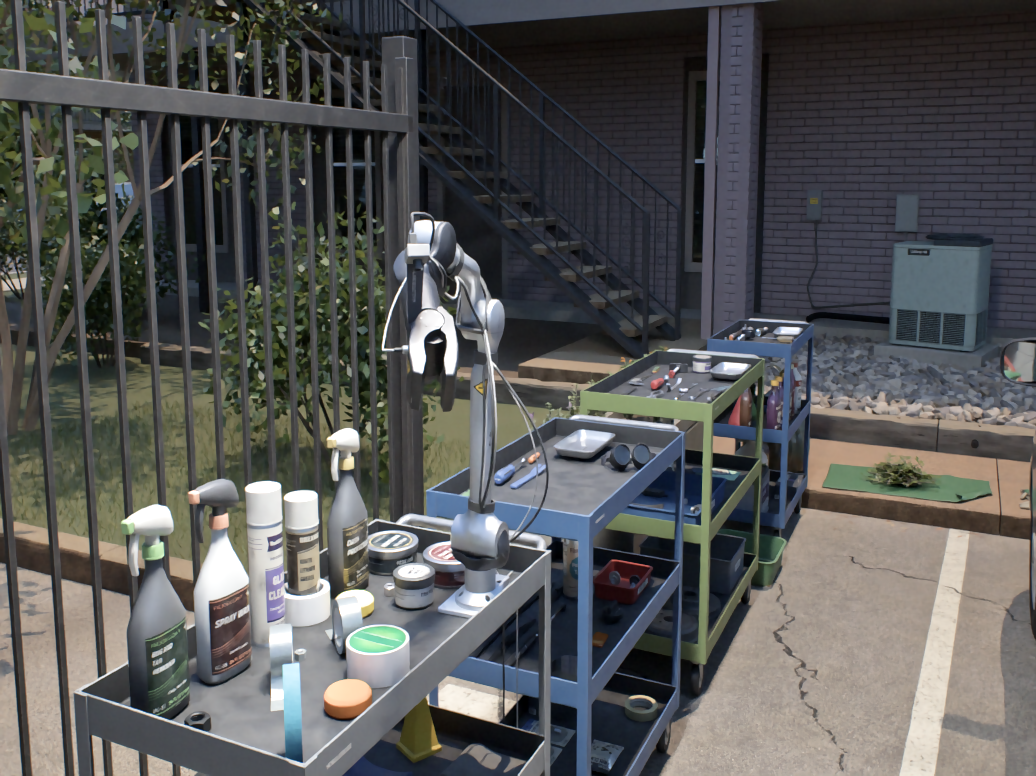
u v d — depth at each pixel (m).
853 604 4.325
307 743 1.486
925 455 6.215
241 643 1.690
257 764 1.363
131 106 2.343
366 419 5.582
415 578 1.935
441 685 3.637
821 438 6.623
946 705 3.494
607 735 3.019
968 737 3.294
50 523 2.224
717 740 3.278
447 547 2.121
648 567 3.107
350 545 1.983
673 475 3.969
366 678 1.645
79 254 2.250
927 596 4.407
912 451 6.307
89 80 2.228
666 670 3.746
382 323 5.516
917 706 3.488
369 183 3.316
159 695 1.520
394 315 3.711
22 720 2.181
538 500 2.610
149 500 5.326
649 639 3.556
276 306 5.432
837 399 6.904
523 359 8.717
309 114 2.970
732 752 3.209
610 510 2.449
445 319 1.546
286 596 1.874
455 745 2.224
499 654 2.634
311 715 1.564
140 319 11.250
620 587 2.950
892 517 5.392
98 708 1.499
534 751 2.165
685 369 4.202
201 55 2.572
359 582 2.018
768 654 3.871
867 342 9.119
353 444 2.000
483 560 1.916
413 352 1.488
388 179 3.422
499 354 8.968
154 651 1.507
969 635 4.030
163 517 1.530
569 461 2.971
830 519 5.407
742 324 5.529
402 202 3.526
